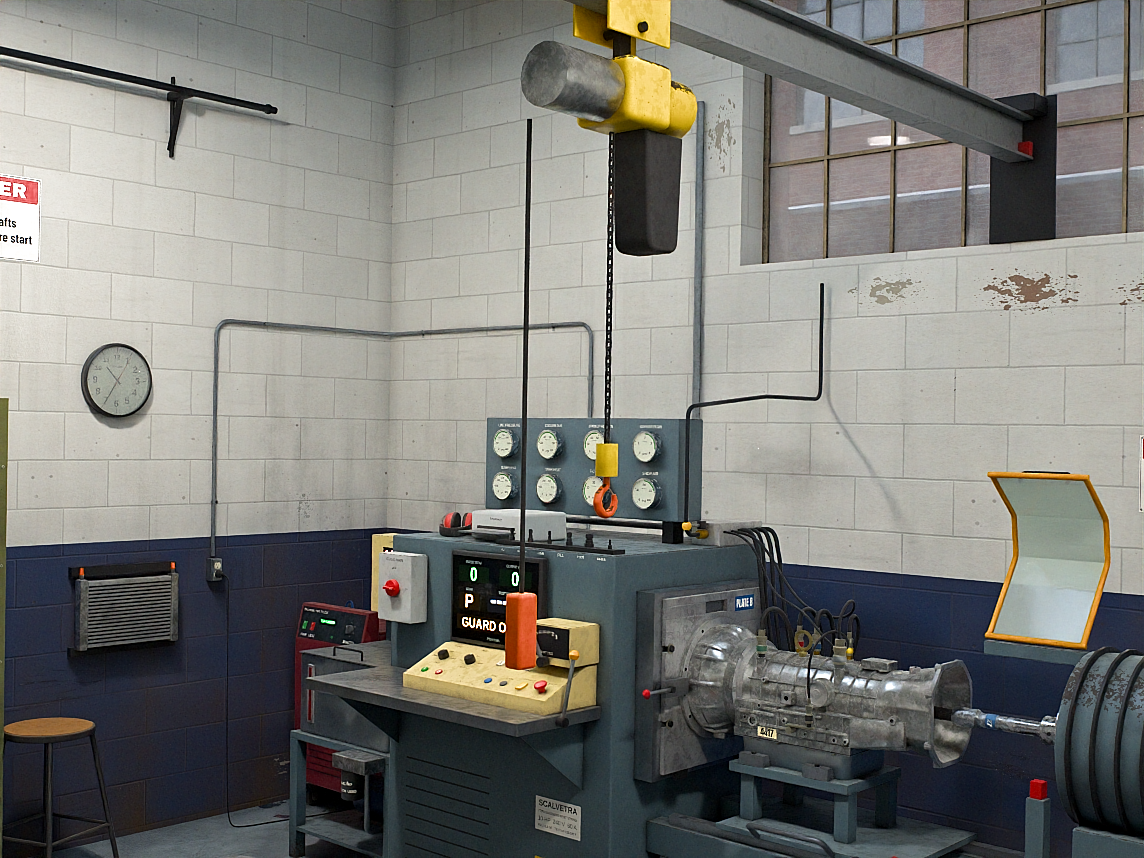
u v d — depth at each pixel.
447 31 6.797
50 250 5.692
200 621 6.246
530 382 6.378
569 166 6.228
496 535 4.670
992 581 4.829
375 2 6.965
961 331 4.921
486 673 4.427
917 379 5.037
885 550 5.117
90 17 5.811
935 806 4.965
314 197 6.696
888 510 5.111
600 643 4.319
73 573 5.752
